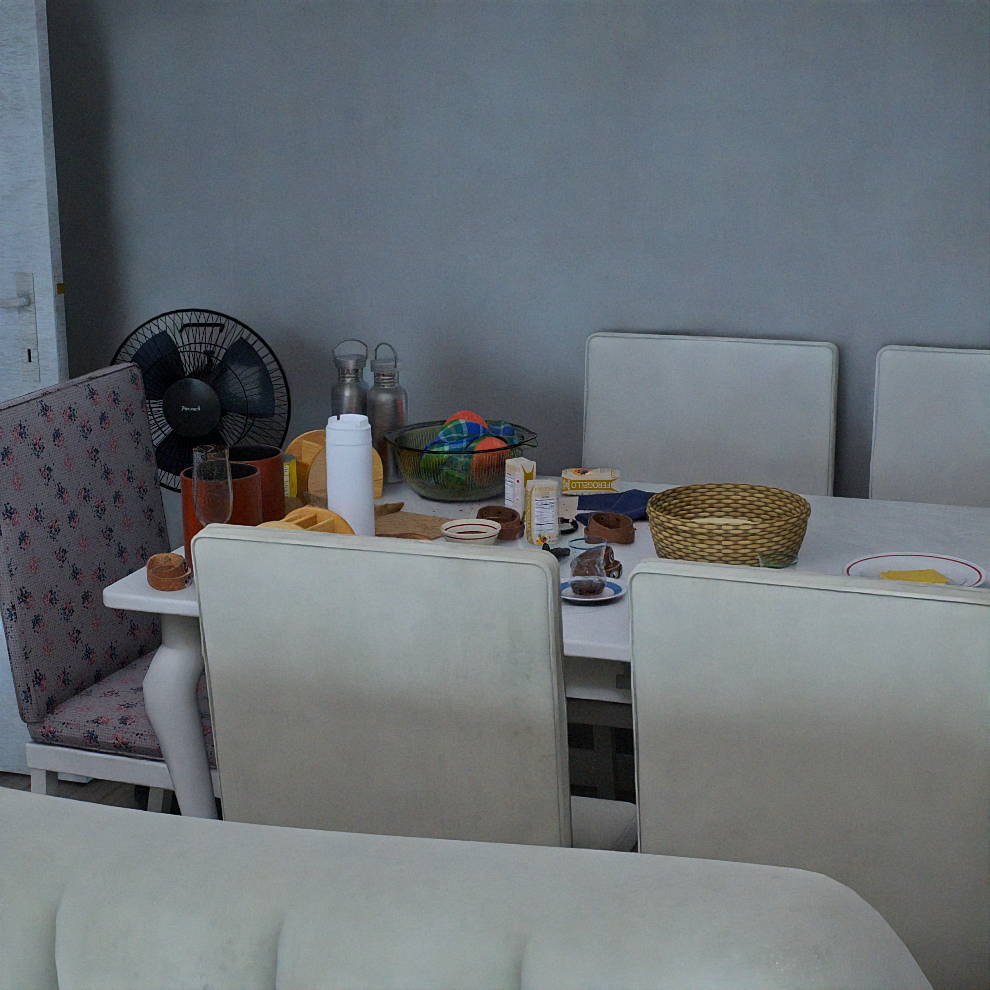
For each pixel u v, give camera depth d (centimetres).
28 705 342.2
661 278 398.3
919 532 331.3
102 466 360.7
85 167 437.0
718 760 246.3
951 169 374.1
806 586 235.0
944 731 233.9
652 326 401.2
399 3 403.8
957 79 370.0
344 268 421.4
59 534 348.1
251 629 262.2
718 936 163.6
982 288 377.2
